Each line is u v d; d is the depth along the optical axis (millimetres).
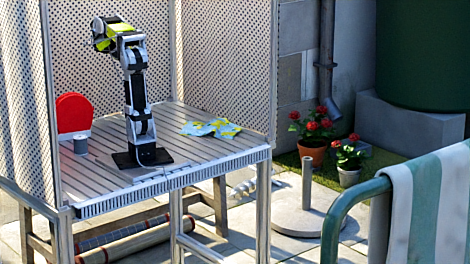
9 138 2609
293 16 4757
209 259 3408
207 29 3179
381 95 4976
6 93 2554
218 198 3960
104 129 3093
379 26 4880
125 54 2669
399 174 2004
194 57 3266
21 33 2378
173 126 3124
